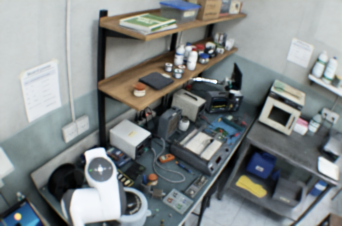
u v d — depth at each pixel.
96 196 0.557
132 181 1.227
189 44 1.389
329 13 1.376
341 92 1.468
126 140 1.315
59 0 0.761
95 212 0.540
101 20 0.915
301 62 1.699
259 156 2.036
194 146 1.440
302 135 1.783
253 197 1.904
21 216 0.736
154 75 1.233
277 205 1.847
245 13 1.796
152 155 1.425
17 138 0.862
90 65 1.101
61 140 1.136
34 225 0.786
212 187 1.674
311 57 1.633
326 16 1.404
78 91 1.107
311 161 1.526
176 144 1.434
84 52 1.026
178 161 1.419
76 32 0.925
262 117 1.791
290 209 1.815
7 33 0.628
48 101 0.952
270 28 1.735
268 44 1.808
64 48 0.910
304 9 1.490
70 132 1.134
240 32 1.902
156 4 1.306
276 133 1.746
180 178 1.314
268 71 1.914
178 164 1.380
